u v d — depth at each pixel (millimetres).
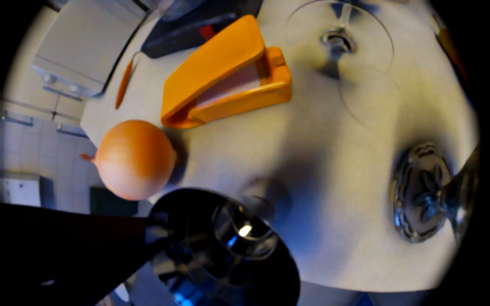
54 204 650
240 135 118
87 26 173
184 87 87
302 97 103
